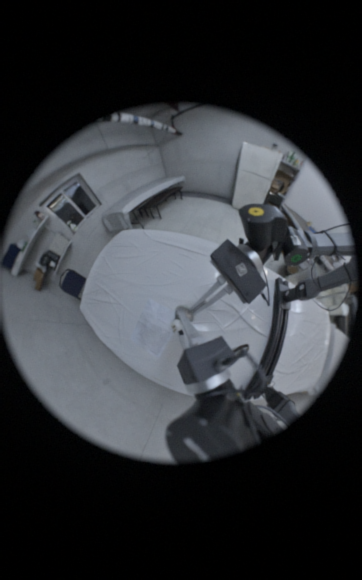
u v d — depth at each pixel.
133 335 0.375
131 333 0.380
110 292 0.471
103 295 0.477
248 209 0.078
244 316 0.326
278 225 0.053
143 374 0.302
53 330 0.227
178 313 0.172
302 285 0.133
